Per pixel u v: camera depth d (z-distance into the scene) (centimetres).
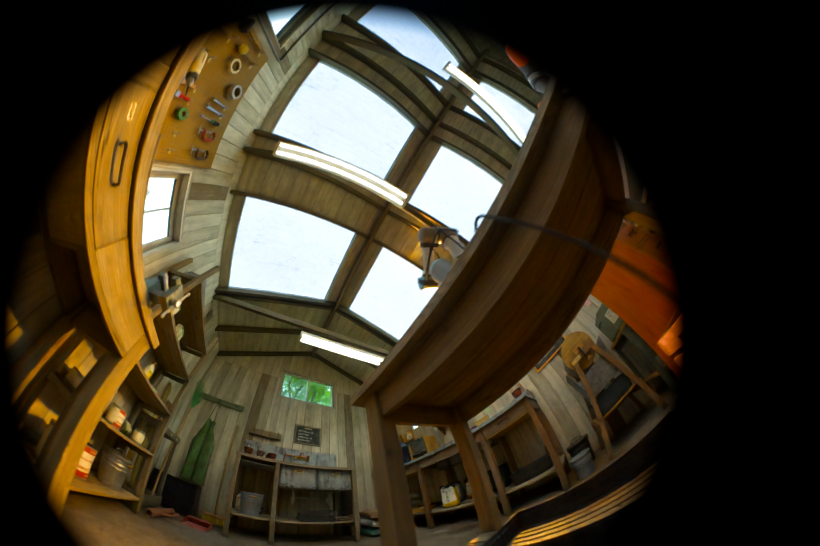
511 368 49.4
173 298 42.0
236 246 171.5
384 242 229.7
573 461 32.0
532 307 35.5
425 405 64.6
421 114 95.3
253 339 280.3
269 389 261.8
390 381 50.7
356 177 104.2
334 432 254.5
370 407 53.2
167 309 38.8
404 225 208.5
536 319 38.5
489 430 107.0
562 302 31.7
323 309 300.0
